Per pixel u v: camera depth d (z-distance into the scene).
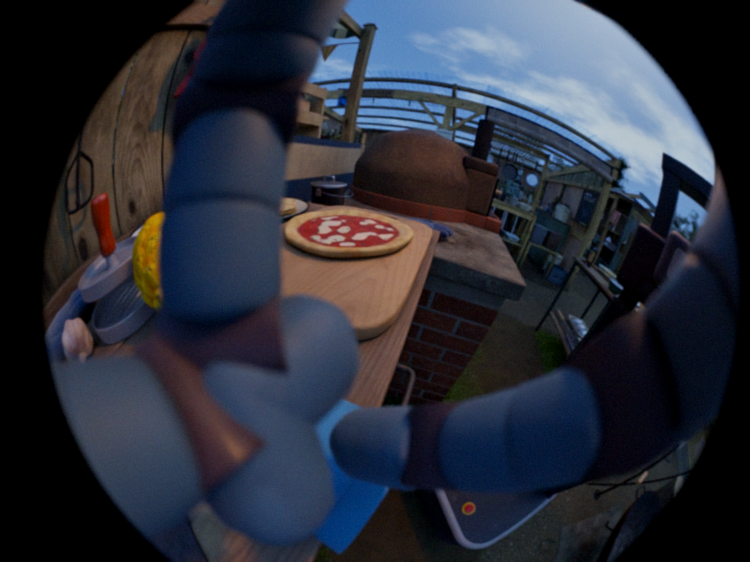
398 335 0.193
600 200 1.812
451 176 0.806
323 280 0.214
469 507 0.415
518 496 0.429
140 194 0.183
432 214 0.871
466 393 1.095
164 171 0.220
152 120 0.121
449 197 0.849
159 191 0.230
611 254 3.159
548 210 3.107
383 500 0.587
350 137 1.242
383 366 0.162
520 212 2.406
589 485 0.486
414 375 0.301
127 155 0.108
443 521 0.413
